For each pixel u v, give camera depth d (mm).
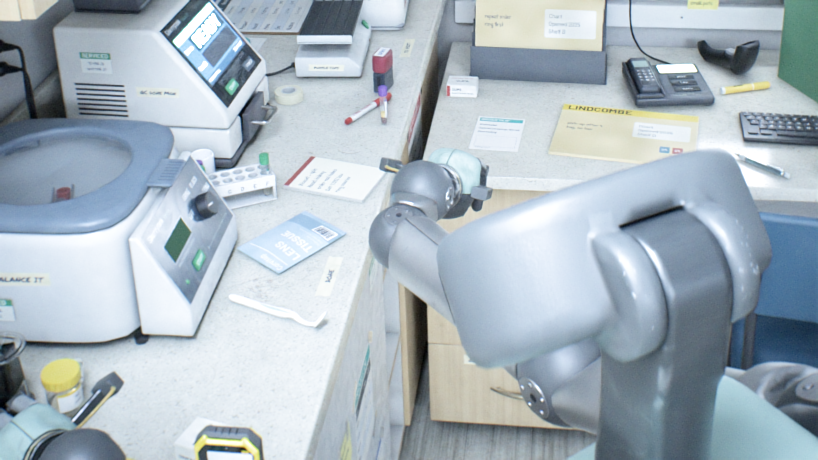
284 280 1634
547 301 513
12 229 1426
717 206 537
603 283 513
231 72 1970
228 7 2642
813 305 1934
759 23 2738
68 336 1479
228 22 2057
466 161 1443
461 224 2348
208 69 1915
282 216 1795
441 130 2423
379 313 2034
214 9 2042
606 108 2490
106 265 1445
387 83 2205
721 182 561
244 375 1443
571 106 2503
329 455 1610
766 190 2177
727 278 514
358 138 2033
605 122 2428
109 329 1480
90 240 1427
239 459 1193
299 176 1897
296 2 2663
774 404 786
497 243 524
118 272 1456
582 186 533
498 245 523
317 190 1854
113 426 1363
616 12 2770
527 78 2640
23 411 1052
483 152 2329
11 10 1278
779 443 663
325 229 1742
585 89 2595
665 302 498
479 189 1423
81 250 1428
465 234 535
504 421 2527
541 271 516
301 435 1342
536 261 518
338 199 1839
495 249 524
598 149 2318
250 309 1572
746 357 2023
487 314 522
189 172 1636
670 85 2546
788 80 2595
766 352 2107
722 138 2362
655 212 533
